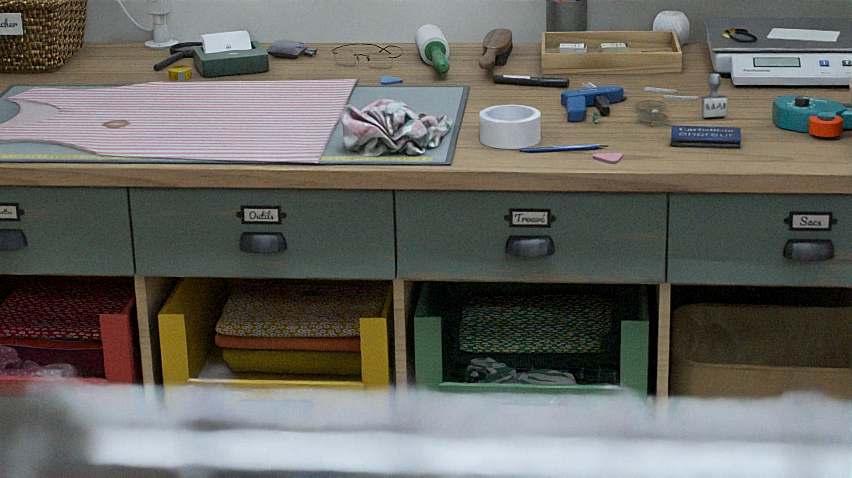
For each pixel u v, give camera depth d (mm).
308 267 2790
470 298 3281
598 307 3242
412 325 2950
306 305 3211
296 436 400
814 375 2858
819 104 2841
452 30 3477
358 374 3116
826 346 3129
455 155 2755
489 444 395
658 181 2658
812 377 2859
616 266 2737
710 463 389
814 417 388
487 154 2756
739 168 2661
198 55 3246
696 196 2682
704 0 3405
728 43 3156
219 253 2797
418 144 2760
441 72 3159
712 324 3150
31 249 2827
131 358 2899
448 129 2848
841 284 2711
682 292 3633
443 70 3155
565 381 2969
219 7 3507
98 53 3418
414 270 2774
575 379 3070
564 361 3070
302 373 3132
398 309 2823
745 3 3399
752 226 2691
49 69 3281
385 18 3481
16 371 3037
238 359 3129
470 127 2895
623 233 2716
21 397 415
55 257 2828
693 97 3025
